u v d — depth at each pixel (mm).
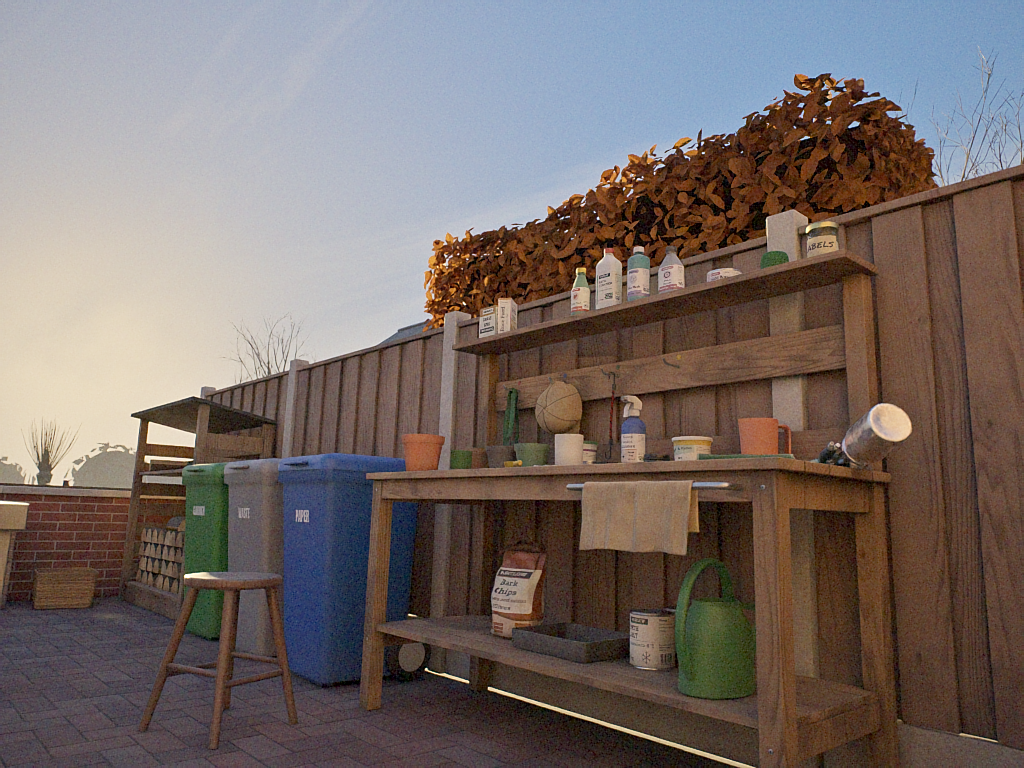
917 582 1791
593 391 2615
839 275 1950
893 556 1840
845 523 1940
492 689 2926
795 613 1983
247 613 3297
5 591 4459
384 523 2606
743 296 2158
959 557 1747
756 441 1935
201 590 3743
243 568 3365
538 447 2564
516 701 2668
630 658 1972
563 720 2442
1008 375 1710
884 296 1948
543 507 2813
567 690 2574
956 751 1683
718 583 2194
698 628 1657
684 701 1602
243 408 5183
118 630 3878
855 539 1832
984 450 1725
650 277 2557
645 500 1646
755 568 1506
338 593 2813
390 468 2979
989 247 1778
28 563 4911
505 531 2955
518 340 2792
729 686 1629
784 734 1416
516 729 2319
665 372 2390
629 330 2618
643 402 2501
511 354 3084
